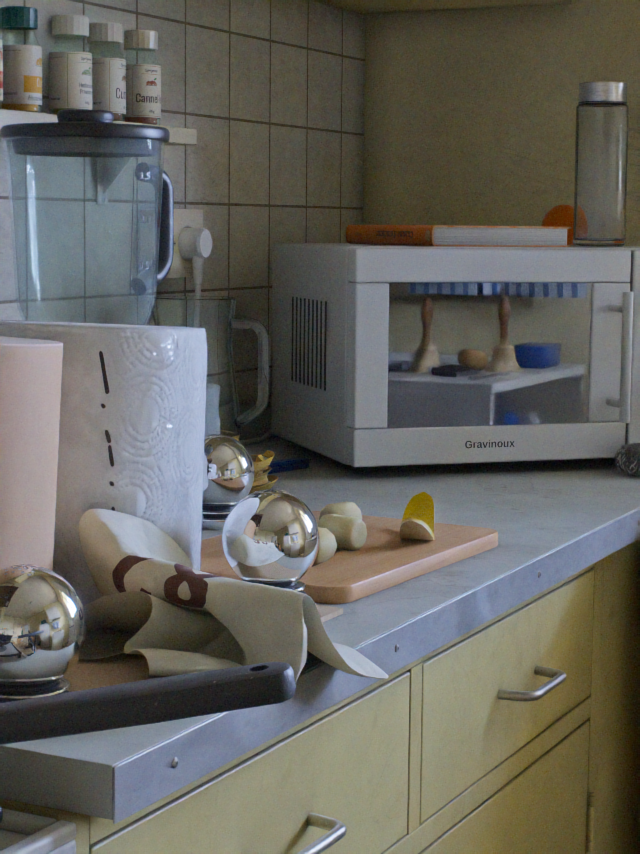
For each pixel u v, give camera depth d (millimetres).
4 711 813
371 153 2555
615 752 1872
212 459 1598
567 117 2415
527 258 1971
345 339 1950
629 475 1994
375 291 1918
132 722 810
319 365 2039
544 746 1652
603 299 2007
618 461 1993
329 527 1441
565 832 1728
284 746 1163
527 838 1624
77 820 945
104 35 1847
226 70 2184
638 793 1966
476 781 1500
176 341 1228
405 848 1361
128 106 1925
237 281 2243
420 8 2453
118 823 982
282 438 2193
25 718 810
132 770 923
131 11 1984
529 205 2453
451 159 2499
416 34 2504
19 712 811
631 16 2360
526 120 2443
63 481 1194
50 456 1102
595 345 2010
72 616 983
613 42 2375
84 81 1792
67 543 1196
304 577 1329
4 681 979
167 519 1231
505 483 1922
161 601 1077
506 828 1570
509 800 1573
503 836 1564
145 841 1010
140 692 811
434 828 1413
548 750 1673
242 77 2222
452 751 1439
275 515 1236
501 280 1964
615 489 1886
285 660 1053
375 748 1297
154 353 1208
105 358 1191
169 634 1085
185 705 809
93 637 1168
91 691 826
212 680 812
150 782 941
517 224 2464
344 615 1264
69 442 1192
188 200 2122
